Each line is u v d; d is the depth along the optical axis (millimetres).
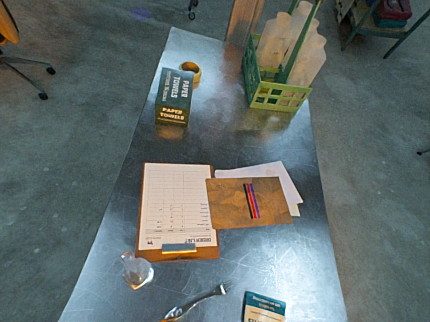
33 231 1462
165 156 840
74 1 2623
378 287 1729
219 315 629
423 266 1891
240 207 795
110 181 1708
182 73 944
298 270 732
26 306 1304
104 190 1666
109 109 2030
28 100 1911
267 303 654
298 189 887
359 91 2947
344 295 1647
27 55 2130
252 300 650
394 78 3226
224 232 743
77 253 1442
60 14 2476
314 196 886
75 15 2526
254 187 847
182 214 740
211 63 1162
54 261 1404
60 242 1455
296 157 966
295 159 960
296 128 1054
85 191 1636
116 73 2259
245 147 938
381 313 1647
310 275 732
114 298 602
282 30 1002
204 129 941
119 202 724
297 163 951
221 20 3129
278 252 748
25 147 1714
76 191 1624
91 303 589
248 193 829
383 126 2686
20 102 1888
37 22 2345
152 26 2747
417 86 3202
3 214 1485
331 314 690
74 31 2412
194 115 968
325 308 695
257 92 992
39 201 1550
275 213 812
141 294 617
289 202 846
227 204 790
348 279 1709
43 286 1345
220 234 737
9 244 1417
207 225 739
